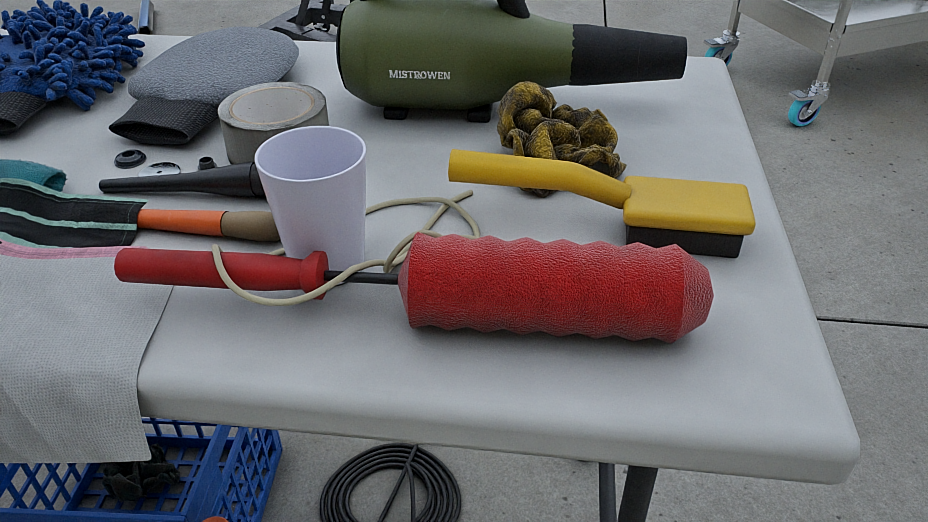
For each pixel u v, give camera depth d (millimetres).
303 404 500
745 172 709
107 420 516
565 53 748
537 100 710
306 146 576
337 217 538
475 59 734
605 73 758
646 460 487
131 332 542
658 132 773
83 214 646
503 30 736
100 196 659
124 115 763
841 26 2136
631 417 479
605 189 604
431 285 505
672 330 499
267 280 534
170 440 1366
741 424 473
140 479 1286
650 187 617
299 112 767
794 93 2250
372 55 738
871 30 2192
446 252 507
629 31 756
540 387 499
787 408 482
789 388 495
